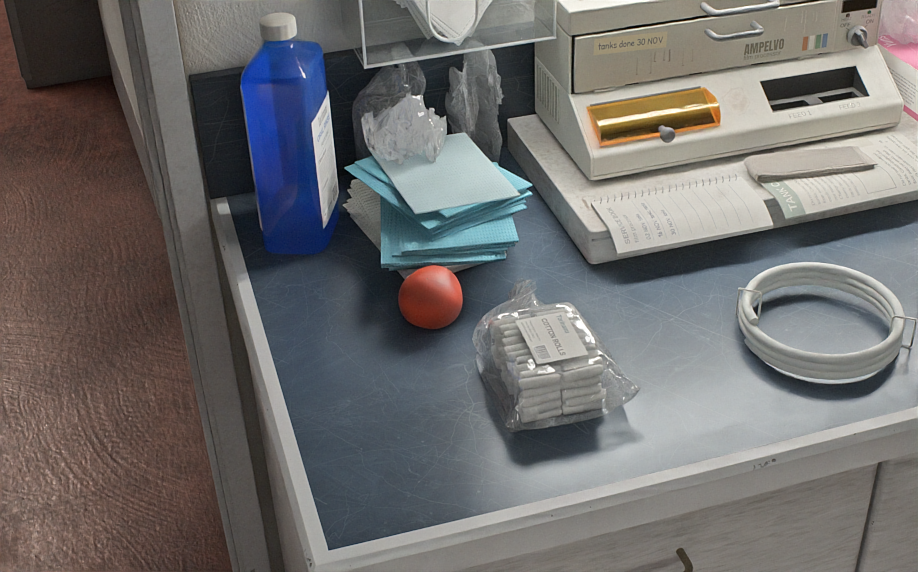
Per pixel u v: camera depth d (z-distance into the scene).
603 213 1.348
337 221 1.445
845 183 1.384
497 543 1.046
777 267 1.278
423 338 1.255
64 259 3.012
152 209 3.191
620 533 1.114
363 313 1.294
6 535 2.250
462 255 1.278
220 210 1.476
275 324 1.284
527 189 1.488
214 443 1.719
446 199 1.301
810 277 1.286
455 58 1.489
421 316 1.242
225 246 1.414
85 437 2.468
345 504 1.065
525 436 1.128
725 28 1.423
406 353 1.236
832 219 1.409
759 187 1.390
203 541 2.224
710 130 1.420
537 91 1.519
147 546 2.218
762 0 1.419
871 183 1.386
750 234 1.389
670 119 1.450
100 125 3.598
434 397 1.178
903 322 1.199
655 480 1.075
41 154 3.467
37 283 2.930
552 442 1.120
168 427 2.485
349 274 1.354
